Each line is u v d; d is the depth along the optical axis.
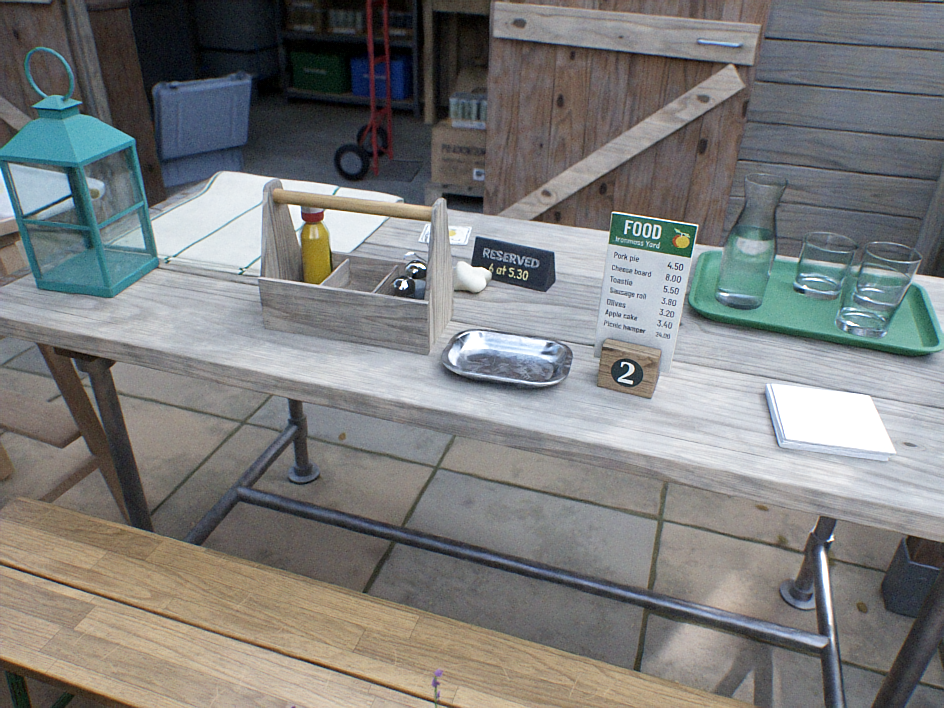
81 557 1.085
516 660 0.956
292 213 1.458
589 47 2.227
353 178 4.066
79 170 1.032
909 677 0.956
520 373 0.976
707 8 2.021
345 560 1.702
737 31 1.991
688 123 2.180
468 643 0.976
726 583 1.674
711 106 2.109
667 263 0.871
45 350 1.461
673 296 0.888
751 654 1.512
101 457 1.636
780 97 2.244
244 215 1.441
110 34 3.131
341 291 1.002
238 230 1.374
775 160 2.335
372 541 1.756
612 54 2.202
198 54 5.558
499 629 1.549
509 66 2.381
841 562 1.745
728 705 0.909
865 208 2.322
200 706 0.889
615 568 1.703
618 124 2.286
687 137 2.199
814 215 2.379
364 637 0.980
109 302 1.126
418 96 5.272
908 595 1.578
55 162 1.032
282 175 4.125
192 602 1.021
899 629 1.576
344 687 0.916
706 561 1.729
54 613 0.998
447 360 0.965
